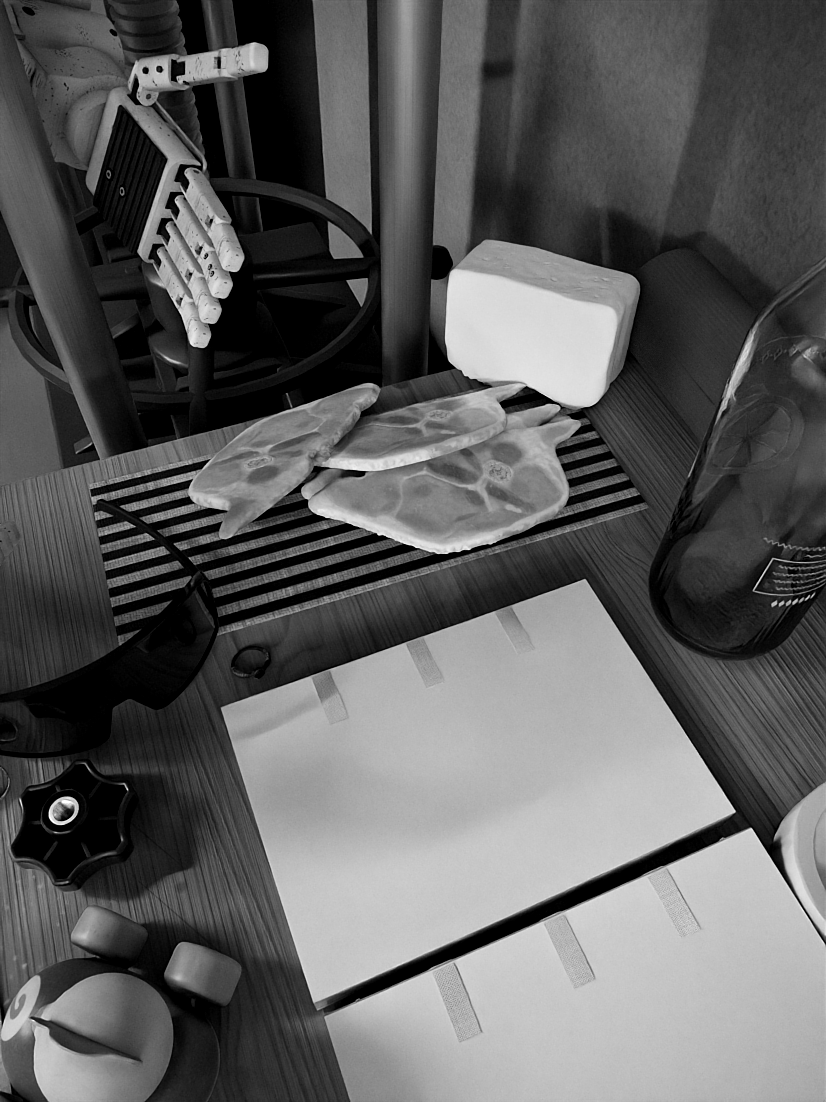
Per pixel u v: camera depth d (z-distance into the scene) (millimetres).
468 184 1034
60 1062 271
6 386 1881
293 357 1064
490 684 430
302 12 1473
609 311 513
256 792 393
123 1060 274
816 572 386
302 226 1329
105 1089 270
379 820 387
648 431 570
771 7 525
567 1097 322
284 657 460
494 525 485
